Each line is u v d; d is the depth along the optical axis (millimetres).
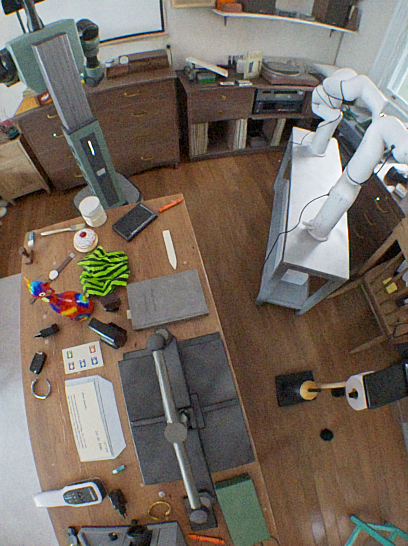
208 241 1757
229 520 431
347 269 980
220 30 1362
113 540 359
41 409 598
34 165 1665
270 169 2071
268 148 2083
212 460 448
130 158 1826
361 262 1410
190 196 1935
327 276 1000
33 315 720
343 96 752
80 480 515
